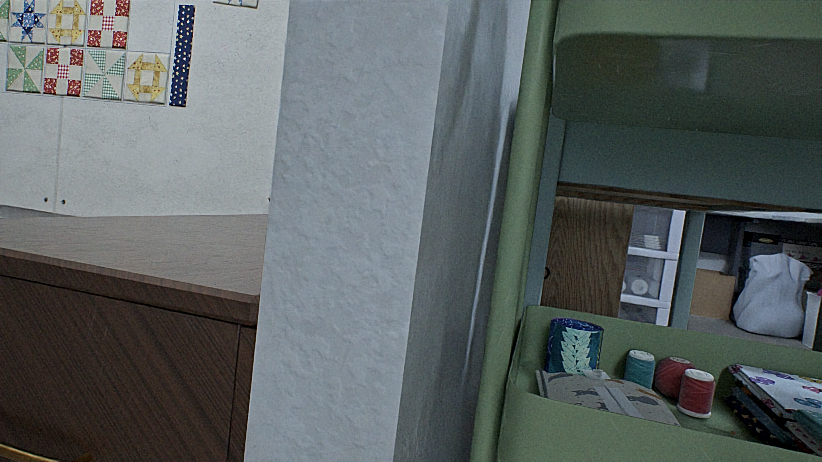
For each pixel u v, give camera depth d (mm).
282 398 327
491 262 744
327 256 315
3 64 1892
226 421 408
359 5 303
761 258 3119
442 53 292
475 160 465
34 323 455
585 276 1516
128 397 432
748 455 304
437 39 292
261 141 1631
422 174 297
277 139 320
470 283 548
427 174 297
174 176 1720
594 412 326
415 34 295
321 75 311
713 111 488
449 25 298
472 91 402
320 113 312
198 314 404
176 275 428
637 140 691
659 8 307
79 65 1800
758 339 2936
